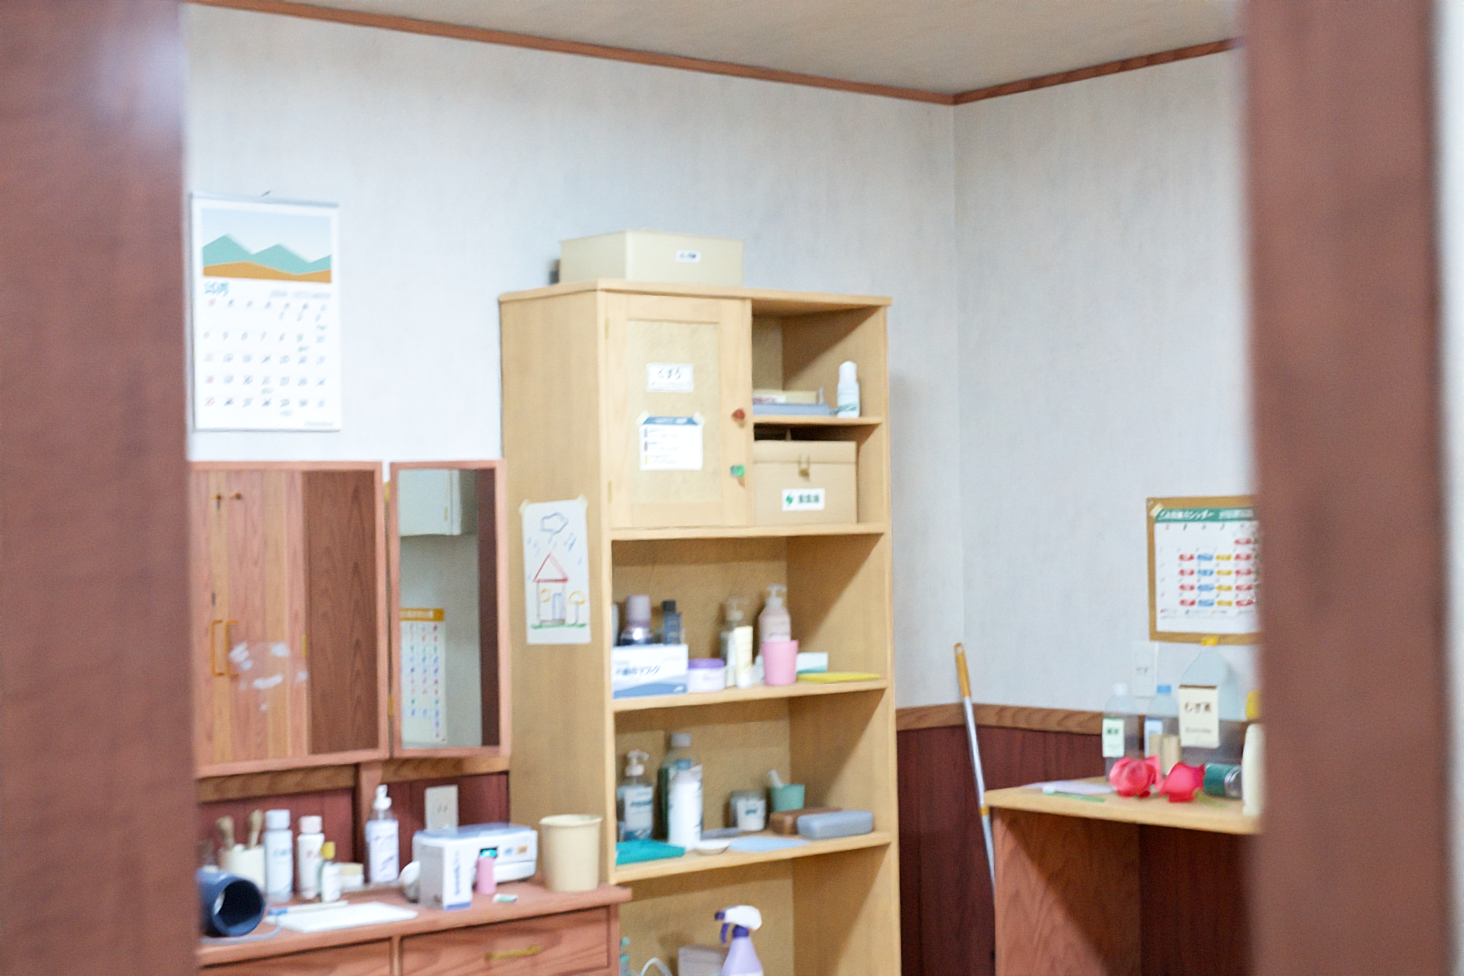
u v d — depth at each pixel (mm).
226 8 4372
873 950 4986
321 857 4212
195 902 1683
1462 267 758
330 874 4202
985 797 4876
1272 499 868
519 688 4686
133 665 1656
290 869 4285
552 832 4324
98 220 1646
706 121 5102
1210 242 5013
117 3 1659
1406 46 762
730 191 5142
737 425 4699
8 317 1603
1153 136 5128
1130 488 5184
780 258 5230
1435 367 756
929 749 5481
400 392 4595
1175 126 5082
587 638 4514
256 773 4359
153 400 1670
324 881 4194
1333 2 783
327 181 4501
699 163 5088
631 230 4567
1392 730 767
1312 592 855
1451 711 758
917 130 5509
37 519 1614
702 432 4649
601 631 4482
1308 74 855
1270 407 868
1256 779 874
